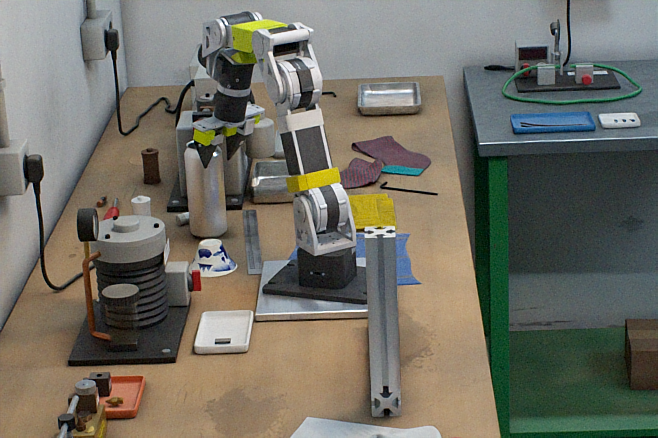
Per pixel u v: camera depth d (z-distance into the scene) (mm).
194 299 2615
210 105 3015
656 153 3954
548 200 4001
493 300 3457
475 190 3922
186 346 2447
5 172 2554
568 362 3896
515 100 3590
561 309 4102
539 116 3445
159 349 2417
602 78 3695
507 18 3845
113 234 2460
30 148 2830
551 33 3750
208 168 2815
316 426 2184
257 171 3151
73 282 2706
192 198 2841
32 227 2825
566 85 3655
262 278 2651
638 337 3774
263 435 2170
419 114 3522
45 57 2981
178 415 2235
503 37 3861
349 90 3724
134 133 3483
